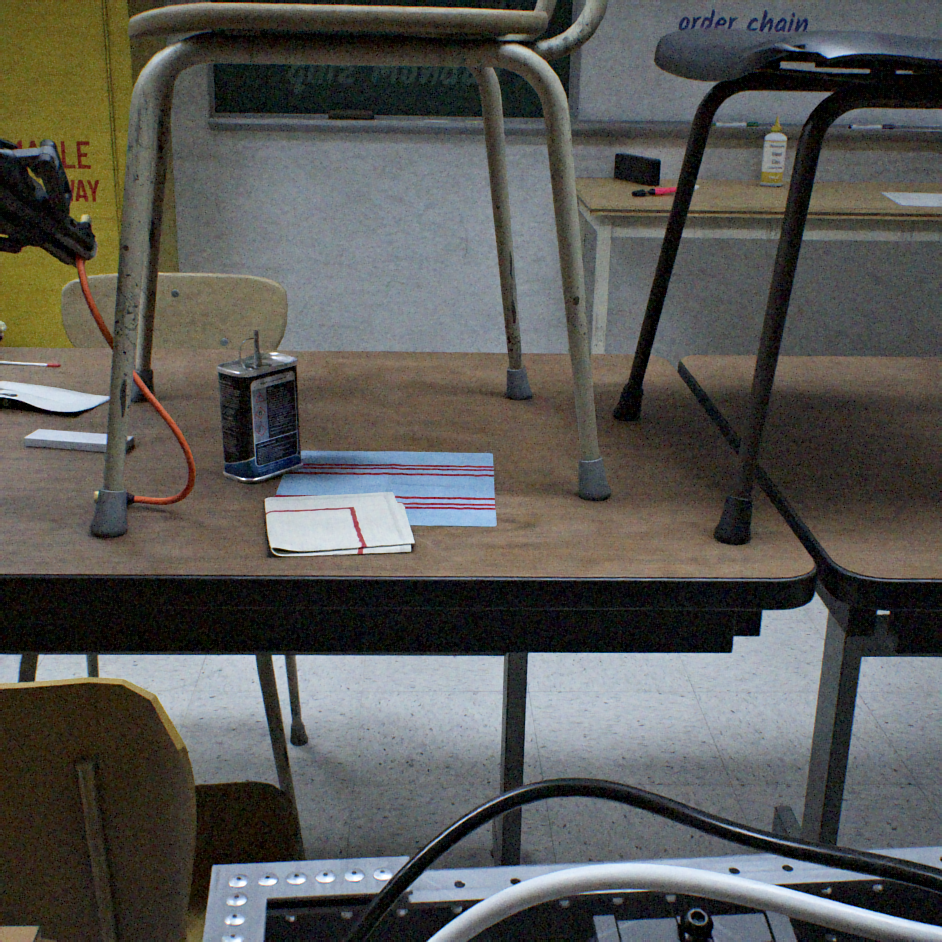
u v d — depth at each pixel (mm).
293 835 1258
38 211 1016
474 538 1091
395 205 3752
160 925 924
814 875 588
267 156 3695
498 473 1250
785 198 3335
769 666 2462
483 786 2056
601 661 2468
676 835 1941
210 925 539
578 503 1176
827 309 3895
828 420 1442
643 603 1027
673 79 3646
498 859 1751
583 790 413
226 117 3637
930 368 1674
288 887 564
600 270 3239
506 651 1073
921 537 1113
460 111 3657
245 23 1001
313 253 3791
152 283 1402
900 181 3774
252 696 2315
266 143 3683
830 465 1293
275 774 2077
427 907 567
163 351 1682
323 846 1899
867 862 355
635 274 3842
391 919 594
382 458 1283
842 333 3922
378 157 3706
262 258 3792
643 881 314
